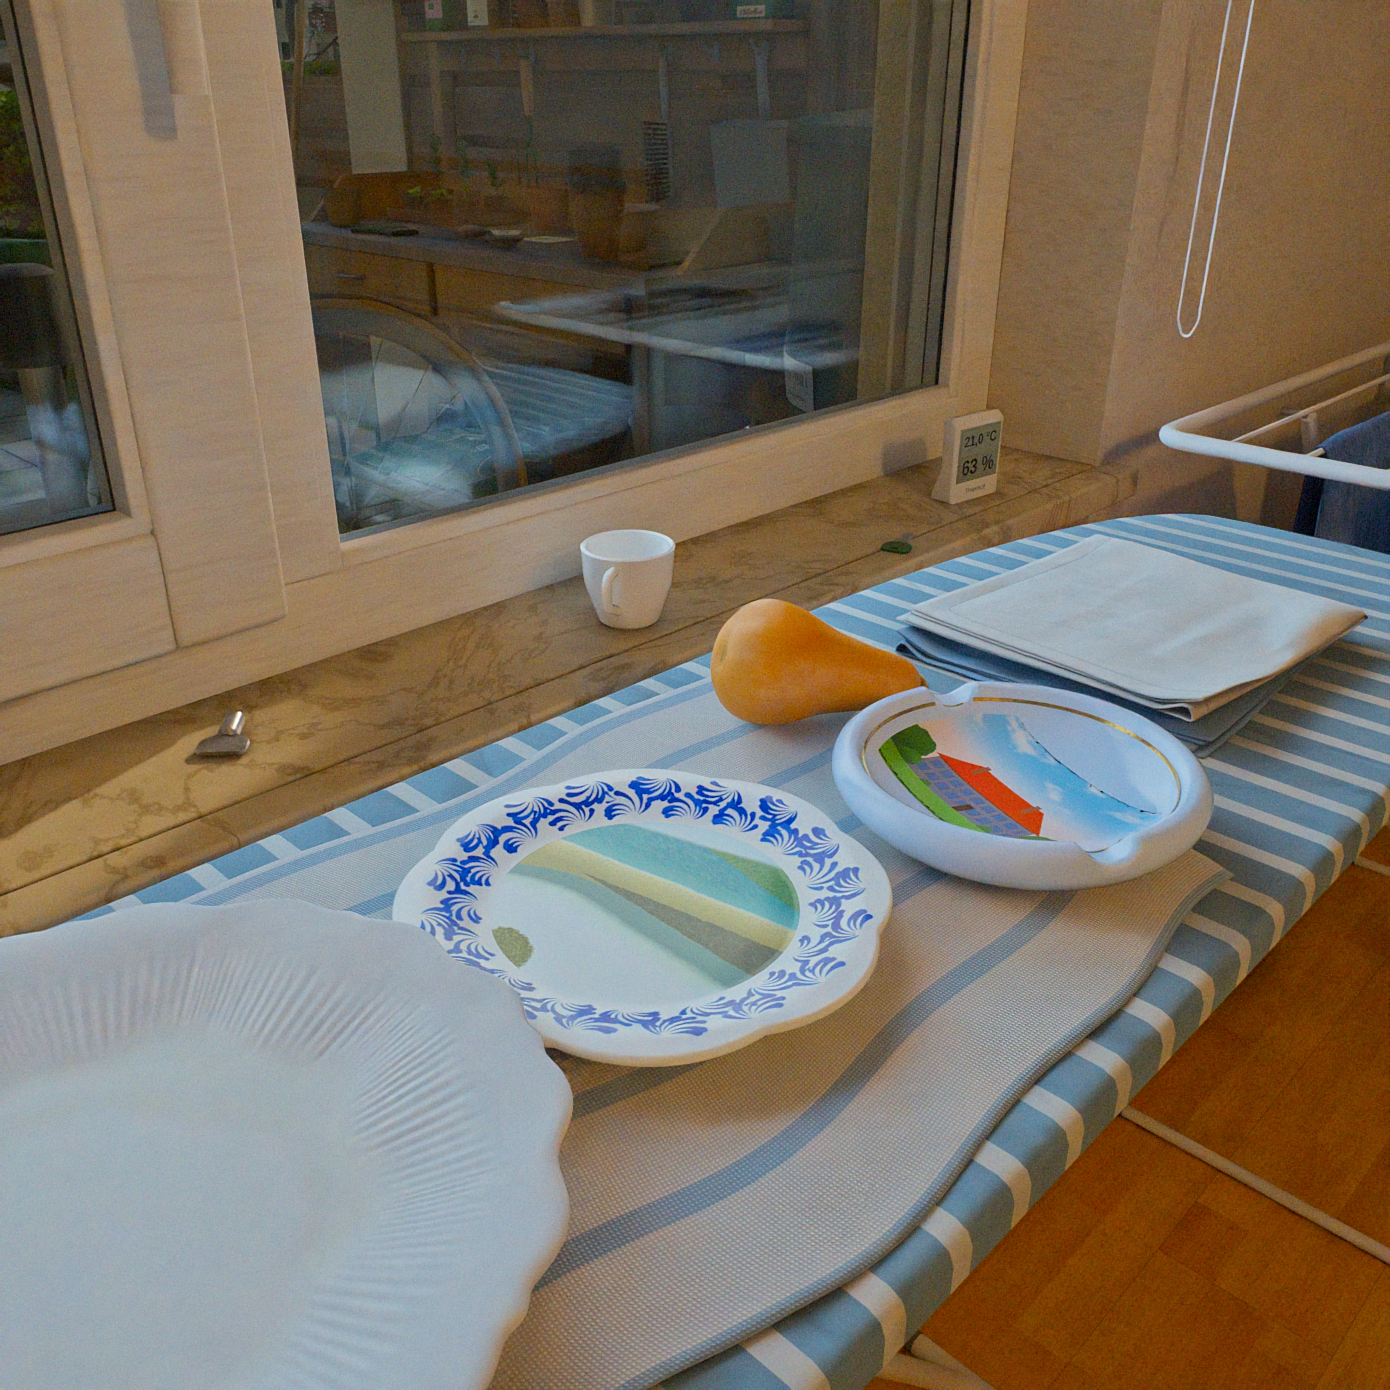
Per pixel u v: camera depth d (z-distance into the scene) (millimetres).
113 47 619
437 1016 434
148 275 663
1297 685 731
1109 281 1190
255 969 461
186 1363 330
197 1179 385
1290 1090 1665
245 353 714
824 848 539
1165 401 1325
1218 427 1445
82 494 1167
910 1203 392
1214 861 566
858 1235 381
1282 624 755
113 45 618
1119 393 1246
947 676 741
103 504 730
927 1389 1284
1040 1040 458
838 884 517
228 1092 418
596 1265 372
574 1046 426
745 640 644
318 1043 435
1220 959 504
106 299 658
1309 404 1632
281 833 587
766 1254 375
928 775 608
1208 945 511
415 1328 326
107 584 698
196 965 464
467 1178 373
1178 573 834
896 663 683
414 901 500
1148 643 737
